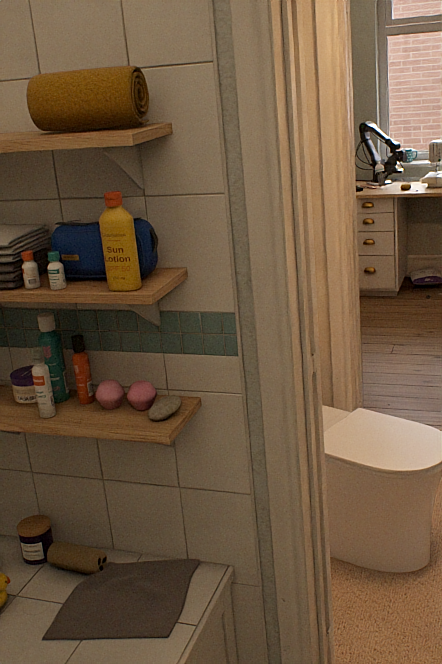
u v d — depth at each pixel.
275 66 1.498
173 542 1.955
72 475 1.989
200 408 1.798
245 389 1.745
